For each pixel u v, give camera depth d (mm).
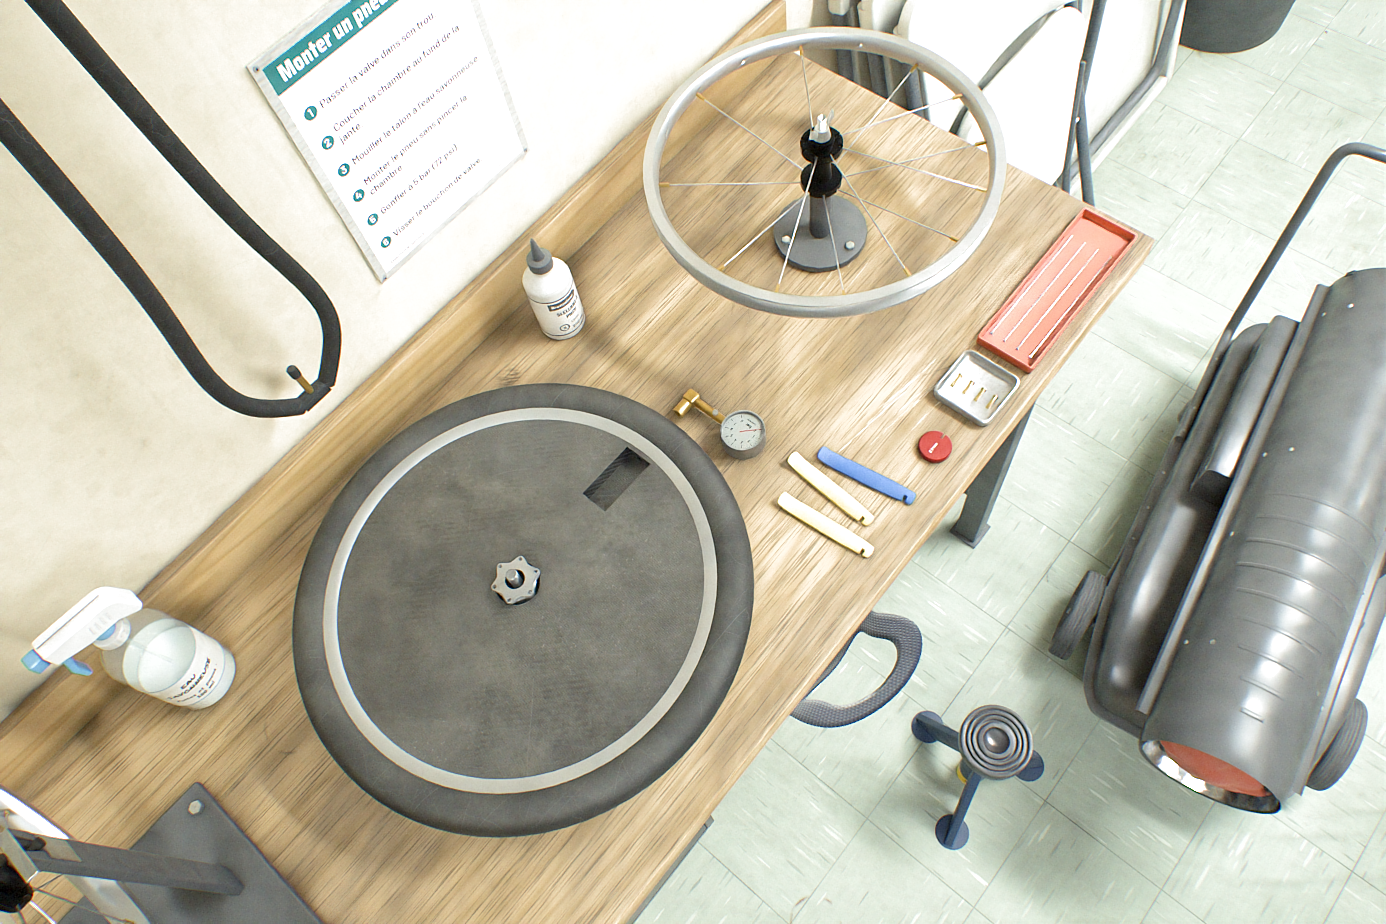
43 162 679
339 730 970
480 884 978
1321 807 1756
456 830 929
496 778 944
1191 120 2460
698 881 1798
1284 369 1708
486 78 1052
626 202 1341
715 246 1296
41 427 878
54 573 977
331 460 1162
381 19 912
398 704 984
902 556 1086
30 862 708
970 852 1777
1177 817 1771
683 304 1260
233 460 1080
